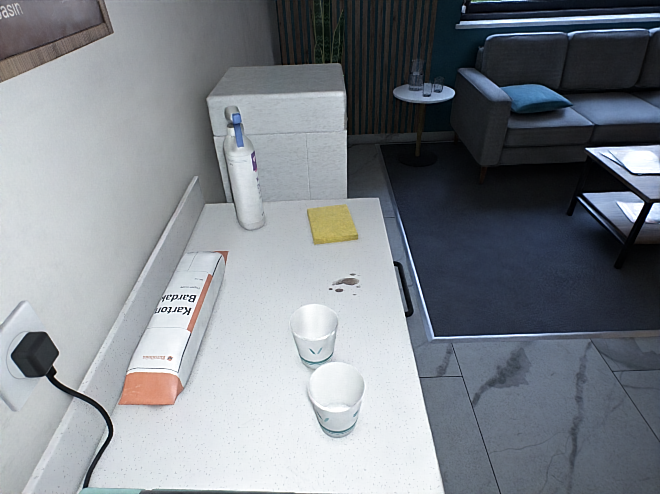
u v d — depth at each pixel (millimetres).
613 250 2277
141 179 755
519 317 1904
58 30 528
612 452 1402
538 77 2975
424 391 1615
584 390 1594
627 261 2199
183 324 622
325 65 1232
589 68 2952
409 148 3479
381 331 690
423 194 2848
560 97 2714
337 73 1152
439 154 3361
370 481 499
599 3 3158
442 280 2127
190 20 1064
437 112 3463
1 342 414
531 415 1519
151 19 824
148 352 580
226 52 1440
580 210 2616
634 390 1587
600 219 2276
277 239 915
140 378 565
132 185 720
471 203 2729
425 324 1891
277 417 571
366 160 3327
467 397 1588
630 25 3094
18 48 458
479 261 2240
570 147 2751
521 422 1499
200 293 681
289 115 1044
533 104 2677
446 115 3479
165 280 785
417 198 2805
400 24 3063
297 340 595
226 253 818
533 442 1439
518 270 2168
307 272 820
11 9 450
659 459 1378
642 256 2227
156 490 275
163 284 775
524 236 2410
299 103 1026
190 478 509
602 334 1807
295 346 670
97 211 609
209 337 692
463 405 1561
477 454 1412
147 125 788
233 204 1045
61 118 534
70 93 555
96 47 622
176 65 953
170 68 915
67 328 531
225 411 581
